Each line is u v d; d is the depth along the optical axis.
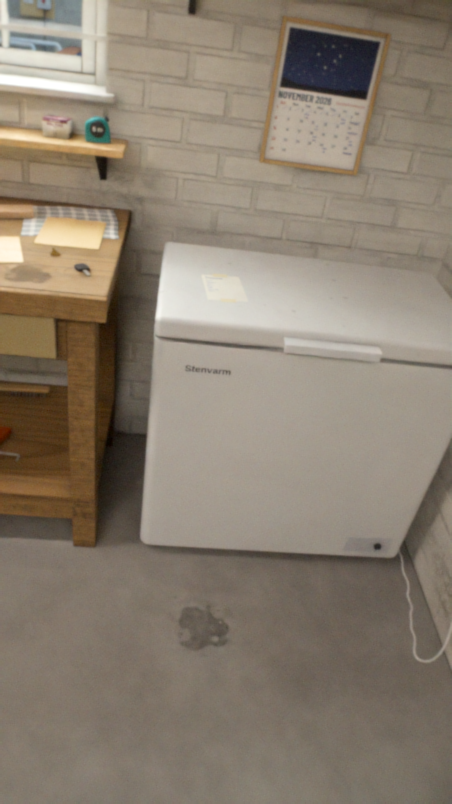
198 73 1.578
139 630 1.637
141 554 1.854
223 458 1.630
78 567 1.781
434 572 1.814
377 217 1.840
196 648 1.615
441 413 1.563
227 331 1.385
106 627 1.630
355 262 1.929
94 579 1.754
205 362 1.439
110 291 1.359
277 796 1.333
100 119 1.559
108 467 2.155
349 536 1.846
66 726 1.399
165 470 1.649
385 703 1.553
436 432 1.602
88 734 1.391
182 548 1.896
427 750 1.462
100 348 1.987
